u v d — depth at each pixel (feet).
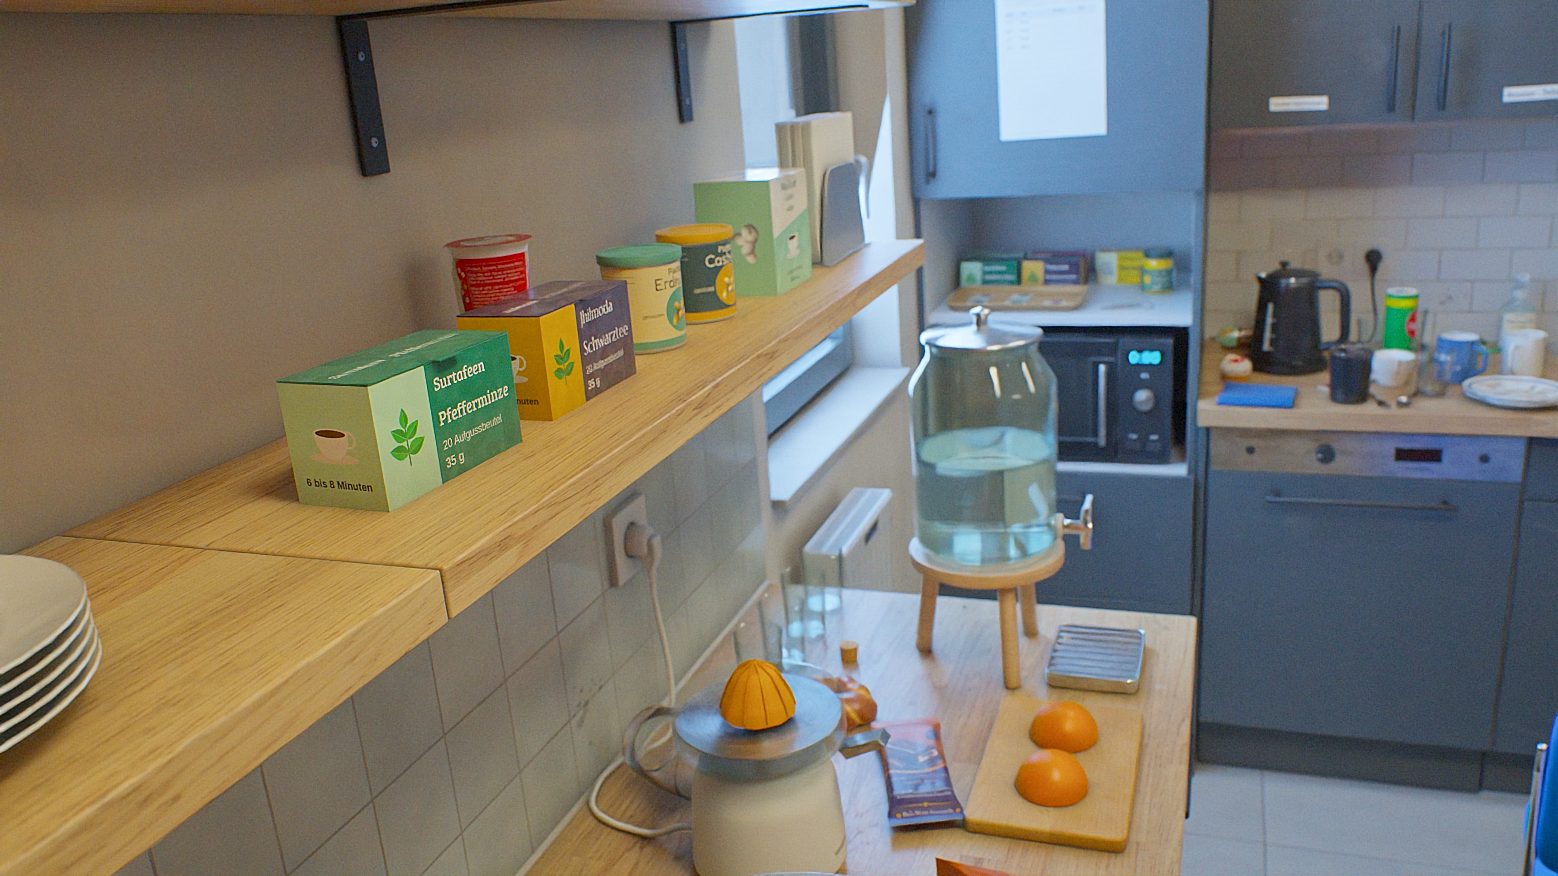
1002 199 10.187
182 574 2.046
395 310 3.243
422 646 3.352
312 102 2.916
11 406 2.206
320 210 2.957
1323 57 8.138
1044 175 8.161
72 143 2.305
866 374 8.291
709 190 4.085
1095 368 8.584
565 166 4.053
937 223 9.061
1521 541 7.904
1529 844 5.267
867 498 6.882
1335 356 7.990
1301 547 8.393
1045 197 10.064
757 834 3.573
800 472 6.407
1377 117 8.138
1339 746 8.950
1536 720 8.214
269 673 1.669
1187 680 4.752
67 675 1.521
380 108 3.113
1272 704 8.804
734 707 3.618
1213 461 8.418
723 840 3.617
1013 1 7.890
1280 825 8.558
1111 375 8.561
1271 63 8.256
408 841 3.320
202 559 2.108
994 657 5.047
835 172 4.699
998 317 8.694
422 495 2.360
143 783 1.440
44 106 2.245
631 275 3.337
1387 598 8.300
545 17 3.799
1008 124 8.137
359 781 3.118
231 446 2.714
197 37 2.579
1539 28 7.673
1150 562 8.729
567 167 4.065
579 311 2.904
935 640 5.231
